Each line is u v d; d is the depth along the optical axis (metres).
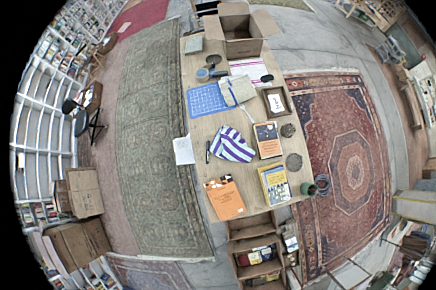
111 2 1.322
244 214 0.811
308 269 1.440
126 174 1.555
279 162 0.802
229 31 0.912
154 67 1.686
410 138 1.622
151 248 1.468
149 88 1.655
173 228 1.503
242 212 0.780
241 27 0.884
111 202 1.516
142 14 1.879
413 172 1.548
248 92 0.818
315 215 1.517
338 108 1.636
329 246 1.471
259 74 0.885
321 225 1.503
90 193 1.329
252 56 0.890
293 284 1.000
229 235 1.370
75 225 0.901
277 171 0.716
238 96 0.821
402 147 1.601
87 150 1.580
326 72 1.687
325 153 1.583
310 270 1.437
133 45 1.753
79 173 1.210
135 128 1.606
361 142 1.597
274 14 1.810
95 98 1.507
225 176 0.797
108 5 1.249
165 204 1.528
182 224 1.509
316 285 1.401
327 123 1.615
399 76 1.683
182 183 1.551
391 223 1.463
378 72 1.746
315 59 1.710
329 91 1.657
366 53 1.789
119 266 1.403
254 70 0.888
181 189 1.545
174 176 1.557
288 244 1.184
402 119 1.658
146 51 1.725
